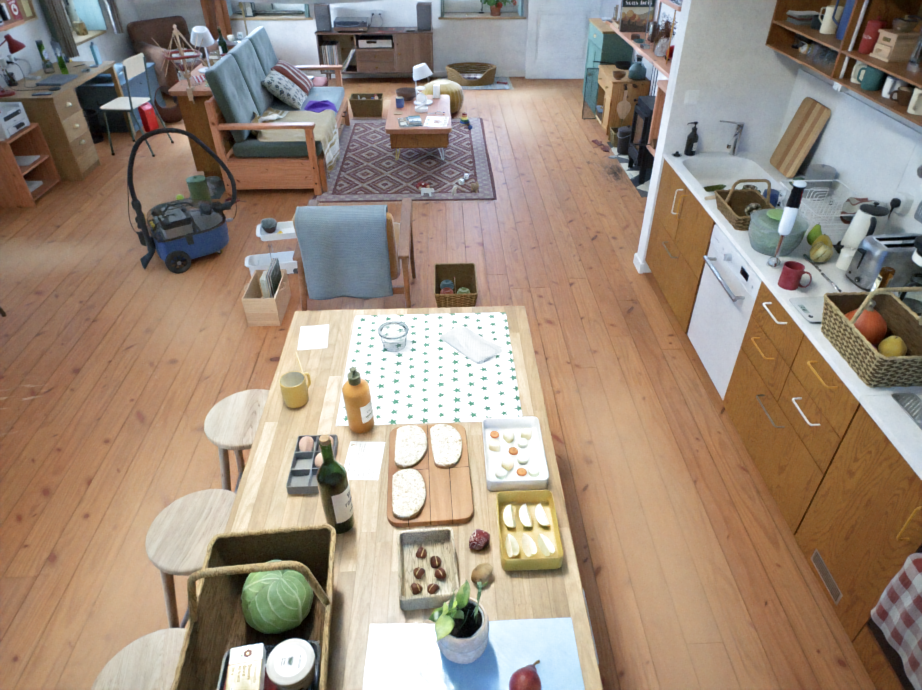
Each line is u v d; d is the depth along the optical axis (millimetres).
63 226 5032
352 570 1543
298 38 8385
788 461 2605
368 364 2188
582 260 4623
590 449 3106
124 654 1629
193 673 1227
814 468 2420
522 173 5958
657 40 5333
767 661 2273
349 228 3321
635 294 4252
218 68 5065
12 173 5133
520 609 1463
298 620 1365
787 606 2444
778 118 3868
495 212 5271
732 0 3463
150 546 1889
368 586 1509
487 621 1333
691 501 2851
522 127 7036
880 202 2970
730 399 3129
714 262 3294
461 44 8524
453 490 1719
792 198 2616
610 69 6714
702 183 3967
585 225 5083
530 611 1460
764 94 3777
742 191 3286
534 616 1450
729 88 3746
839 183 3344
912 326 2245
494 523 1657
